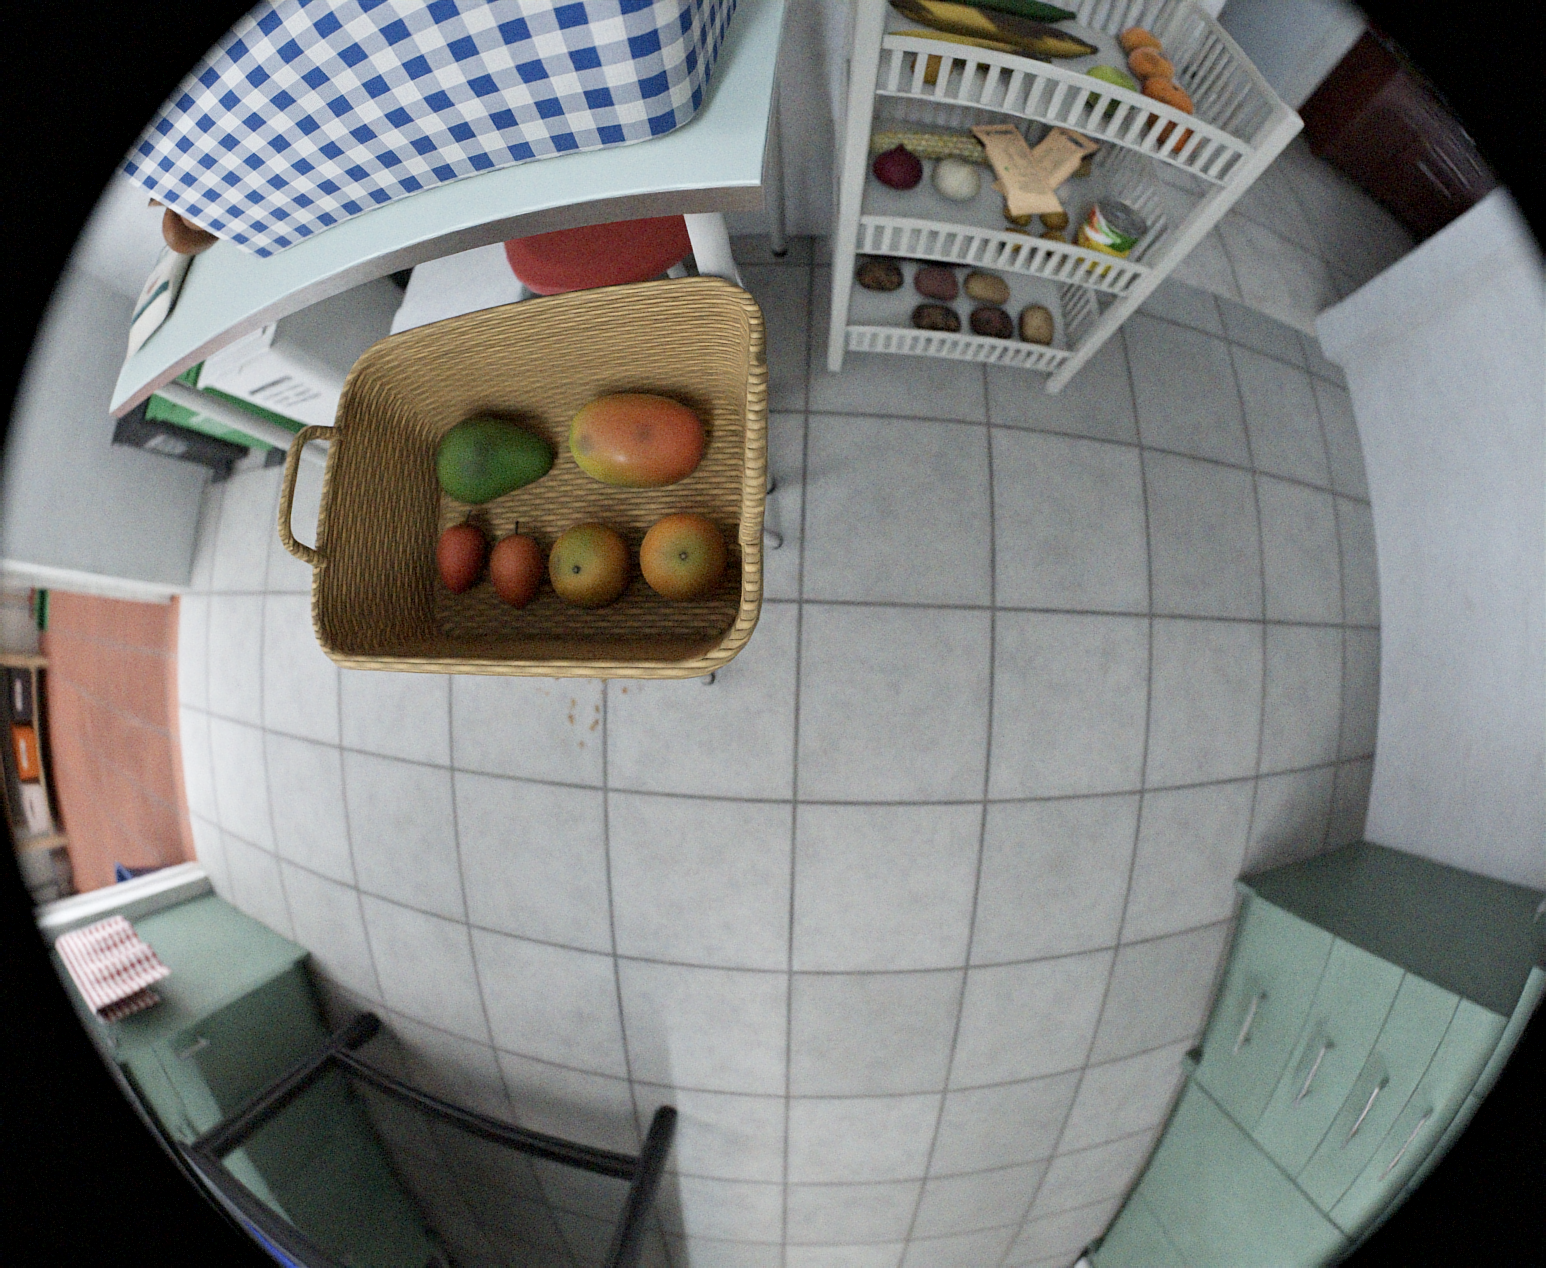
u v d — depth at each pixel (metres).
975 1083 0.936
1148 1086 0.930
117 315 0.434
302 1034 0.775
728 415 0.530
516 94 0.172
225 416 0.440
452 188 0.241
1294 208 1.051
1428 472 0.764
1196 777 0.968
